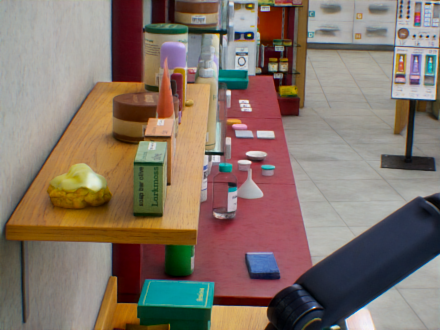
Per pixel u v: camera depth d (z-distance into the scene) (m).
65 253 1.631
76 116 1.655
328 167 6.905
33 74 1.316
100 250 2.110
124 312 2.252
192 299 2.096
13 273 1.222
